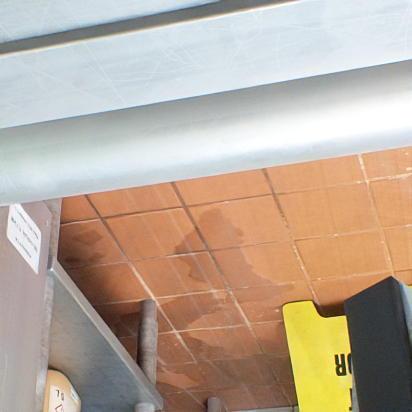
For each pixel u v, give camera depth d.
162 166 0.358
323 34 0.320
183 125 0.348
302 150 0.348
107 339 1.989
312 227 2.071
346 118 0.336
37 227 1.709
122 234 2.119
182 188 1.978
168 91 0.344
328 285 2.258
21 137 0.362
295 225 2.068
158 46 0.326
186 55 0.329
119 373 2.110
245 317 2.397
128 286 2.294
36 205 1.715
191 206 2.029
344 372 2.252
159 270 2.232
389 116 0.334
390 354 0.137
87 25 0.326
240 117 0.343
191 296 2.322
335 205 2.006
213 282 2.266
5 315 1.564
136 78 0.339
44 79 0.341
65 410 2.100
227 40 0.323
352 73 0.332
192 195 1.995
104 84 0.342
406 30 0.317
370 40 0.321
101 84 0.342
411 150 1.858
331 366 2.264
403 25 0.315
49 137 0.359
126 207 2.037
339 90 0.334
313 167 1.907
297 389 2.280
